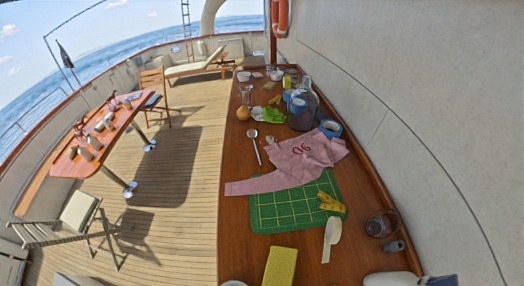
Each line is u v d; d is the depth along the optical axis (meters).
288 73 1.118
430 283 0.116
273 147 0.654
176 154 1.786
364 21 0.426
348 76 0.633
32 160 0.958
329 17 0.642
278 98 0.913
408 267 0.284
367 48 0.460
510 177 0.099
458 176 0.211
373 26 0.395
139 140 1.981
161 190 1.427
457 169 0.214
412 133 0.351
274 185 0.525
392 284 0.198
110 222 1.100
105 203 1.242
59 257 0.660
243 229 0.422
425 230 0.282
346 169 0.567
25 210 0.581
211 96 2.787
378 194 0.480
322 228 0.416
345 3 0.486
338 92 0.747
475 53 0.138
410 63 0.308
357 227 0.406
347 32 0.545
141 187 1.436
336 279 0.303
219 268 0.336
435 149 0.275
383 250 0.340
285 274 0.298
